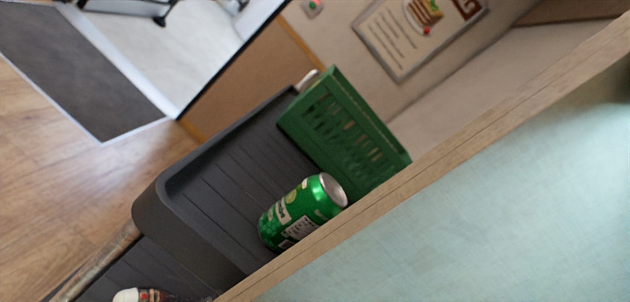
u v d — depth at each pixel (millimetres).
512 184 155
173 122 1828
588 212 158
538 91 153
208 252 294
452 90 1432
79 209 1067
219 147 451
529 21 1359
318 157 714
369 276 187
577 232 163
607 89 133
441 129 1192
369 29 1559
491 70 1286
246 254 353
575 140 143
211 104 1793
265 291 200
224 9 4531
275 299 202
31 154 1048
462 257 176
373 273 186
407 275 184
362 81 1676
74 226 1018
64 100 1295
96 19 1849
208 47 3051
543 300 184
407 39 1563
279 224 372
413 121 1485
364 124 674
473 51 1569
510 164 151
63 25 1575
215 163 417
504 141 146
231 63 1692
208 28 3415
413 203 164
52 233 950
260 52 1652
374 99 1710
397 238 174
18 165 991
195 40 2898
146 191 289
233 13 4676
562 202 157
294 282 194
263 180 493
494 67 1288
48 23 1496
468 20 1503
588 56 145
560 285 178
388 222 170
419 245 175
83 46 1601
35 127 1120
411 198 163
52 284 867
